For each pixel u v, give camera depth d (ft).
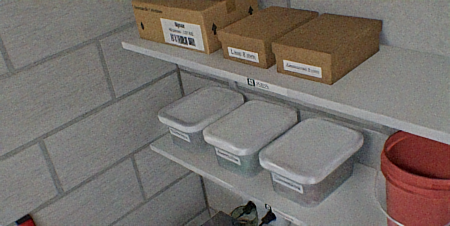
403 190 2.691
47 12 4.061
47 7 4.049
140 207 5.400
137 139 5.103
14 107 4.084
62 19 4.168
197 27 3.448
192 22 3.462
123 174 5.101
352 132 3.611
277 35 3.094
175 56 3.580
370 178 3.658
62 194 4.651
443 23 2.881
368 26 2.955
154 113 5.168
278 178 3.528
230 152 3.731
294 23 3.202
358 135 3.562
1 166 4.147
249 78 3.067
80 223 4.885
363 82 2.775
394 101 2.538
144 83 4.967
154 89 5.079
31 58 4.071
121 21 4.581
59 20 4.152
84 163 4.723
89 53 4.438
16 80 4.034
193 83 5.135
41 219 4.560
